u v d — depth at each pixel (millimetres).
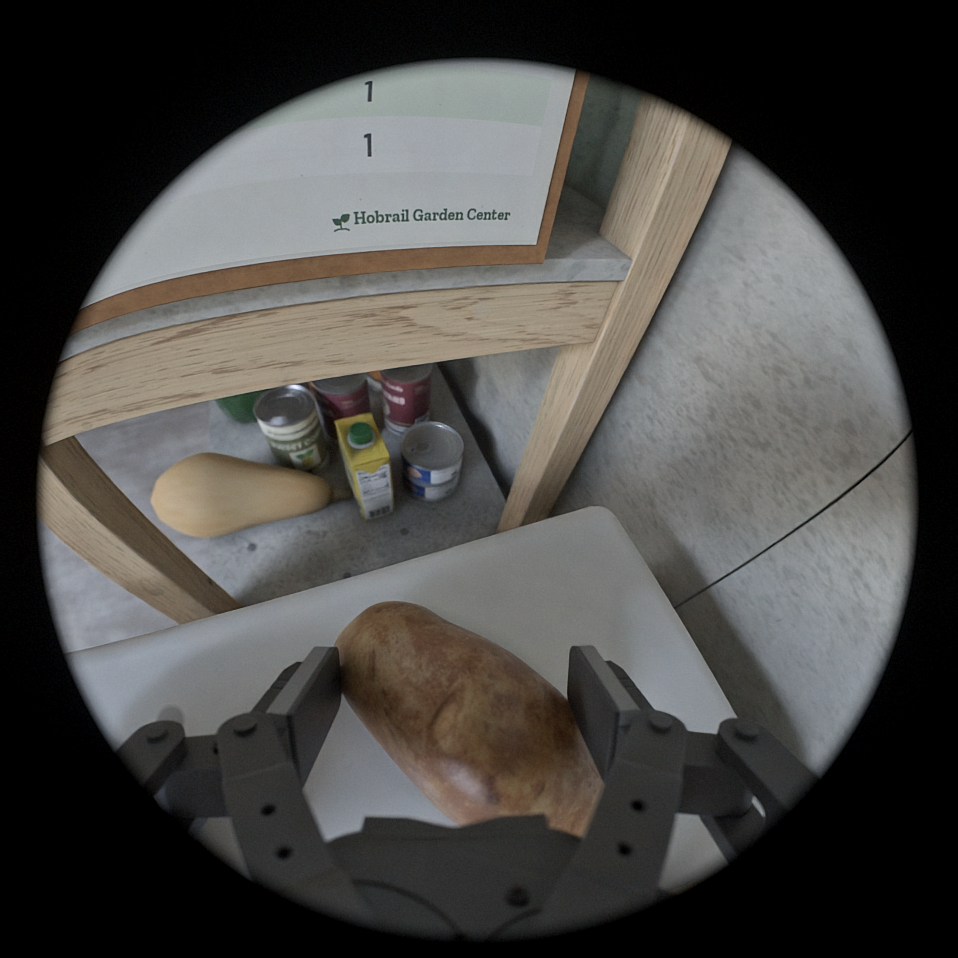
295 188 114
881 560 165
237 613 160
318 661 107
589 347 258
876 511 164
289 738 84
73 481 181
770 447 215
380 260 147
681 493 291
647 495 327
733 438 238
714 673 296
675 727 79
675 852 126
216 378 173
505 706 103
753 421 222
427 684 105
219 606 361
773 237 176
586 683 107
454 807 94
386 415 593
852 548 180
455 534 523
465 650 116
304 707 90
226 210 110
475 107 111
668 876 120
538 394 455
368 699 109
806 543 206
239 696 140
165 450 1189
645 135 165
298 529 497
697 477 273
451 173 128
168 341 149
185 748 70
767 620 241
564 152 134
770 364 202
